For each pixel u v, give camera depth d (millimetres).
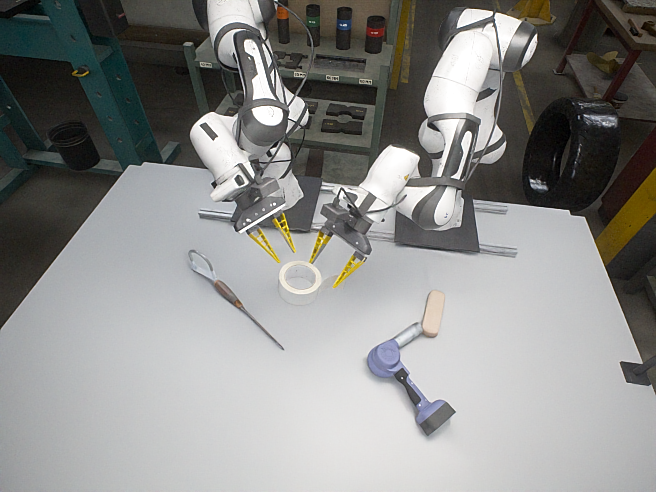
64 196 2532
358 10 2000
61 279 1260
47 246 2253
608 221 2398
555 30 4514
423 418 937
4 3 1812
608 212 2396
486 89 993
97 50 1956
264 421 986
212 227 1422
